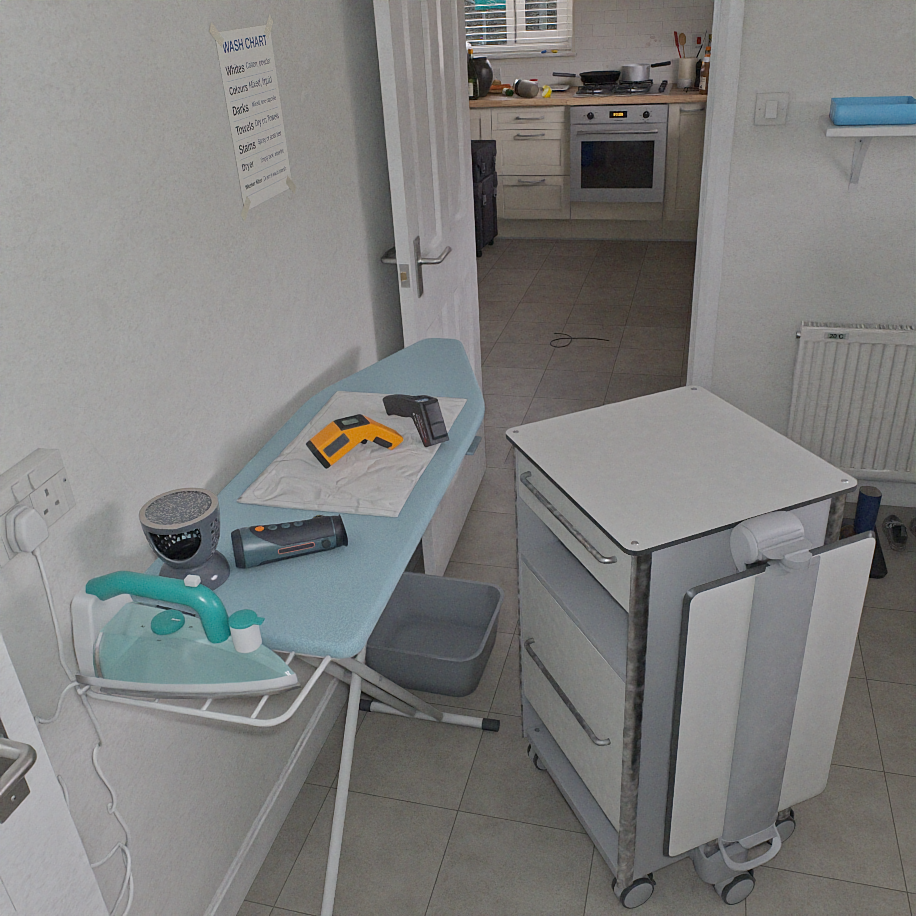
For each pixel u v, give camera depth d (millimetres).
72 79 1169
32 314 1131
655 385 3888
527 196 5911
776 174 2572
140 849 1459
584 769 1733
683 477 1481
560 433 1645
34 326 1136
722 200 2628
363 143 2157
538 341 4421
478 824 1939
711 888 1776
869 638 2392
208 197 1508
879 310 2679
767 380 2871
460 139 2642
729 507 1393
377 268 2314
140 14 1295
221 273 1567
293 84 1778
